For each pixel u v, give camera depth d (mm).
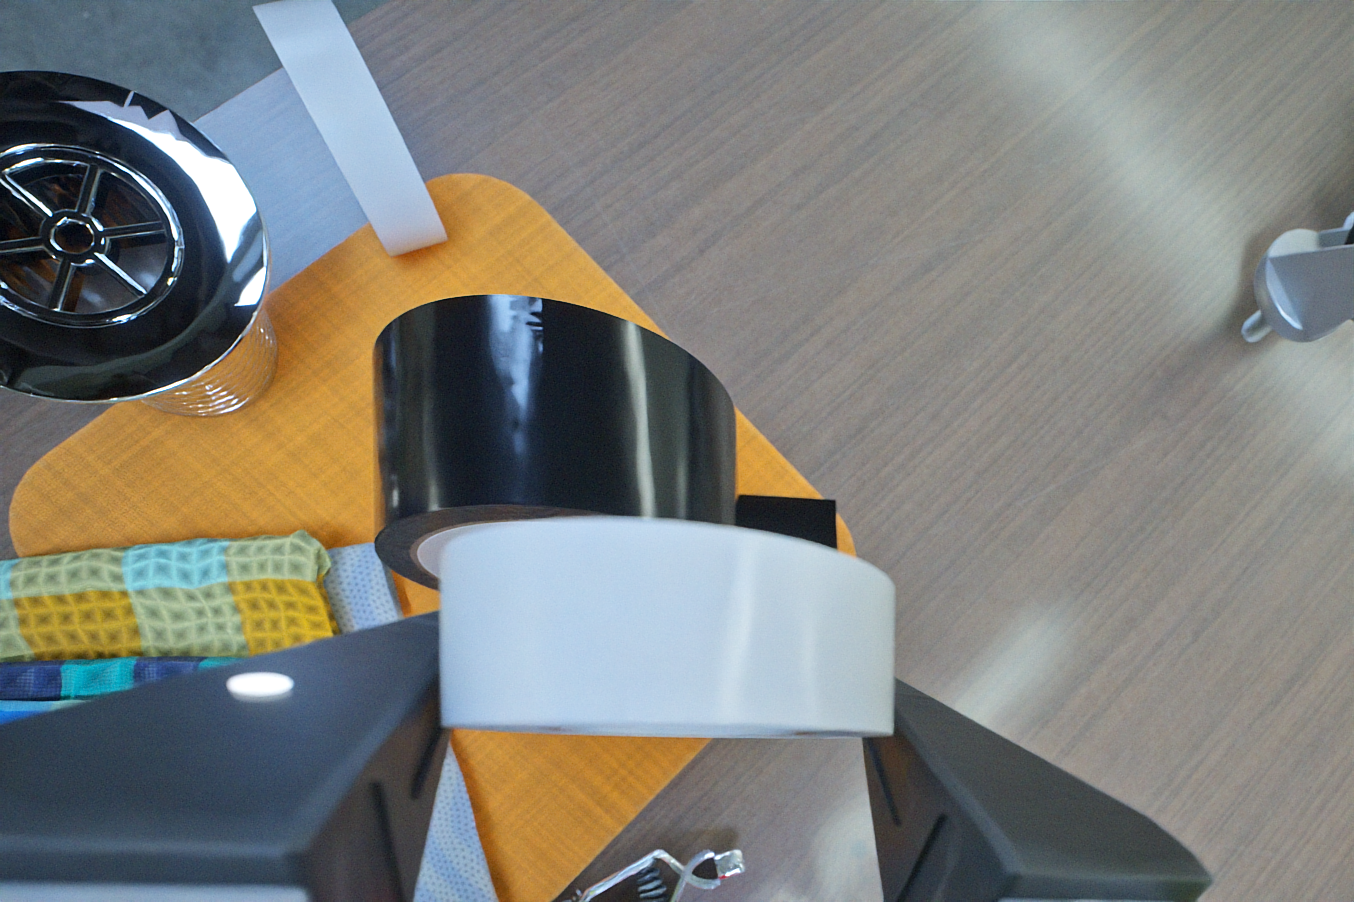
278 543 206
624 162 259
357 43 240
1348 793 321
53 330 176
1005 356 291
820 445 271
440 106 245
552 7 255
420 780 81
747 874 257
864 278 279
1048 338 296
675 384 173
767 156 272
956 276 288
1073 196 302
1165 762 300
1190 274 315
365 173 198
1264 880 309
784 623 70
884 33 285
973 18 295
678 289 261
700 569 67
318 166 235
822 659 73
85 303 205
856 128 281
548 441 155
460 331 155
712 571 67
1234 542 313
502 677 68
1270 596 316
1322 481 326
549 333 156
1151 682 300
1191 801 302
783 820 261
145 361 180
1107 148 307
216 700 63
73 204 189
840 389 274
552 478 155
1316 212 333
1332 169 336
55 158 178
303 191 234
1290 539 320
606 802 245
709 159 266
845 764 268
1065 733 290
